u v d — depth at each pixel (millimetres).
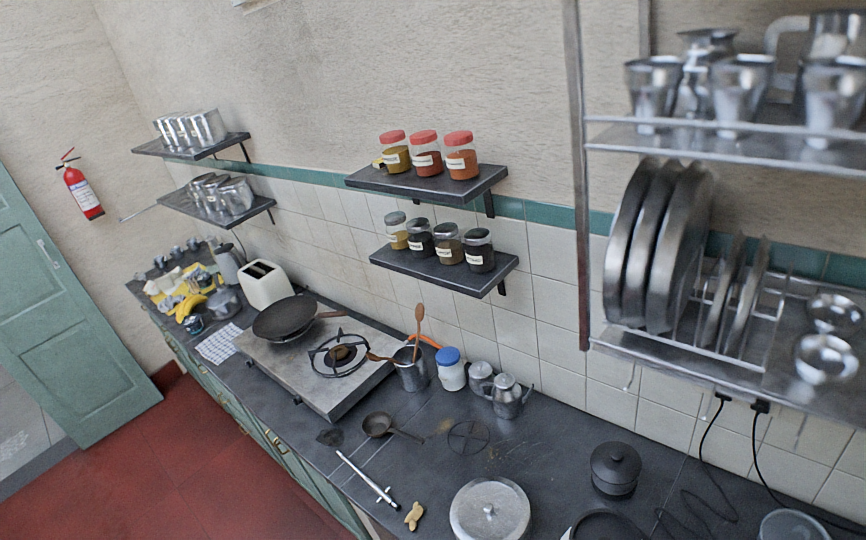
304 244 1933
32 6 2010
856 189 584
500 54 862
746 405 890
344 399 1406
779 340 638
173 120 1701
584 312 703
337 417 1401
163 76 2039
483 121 980
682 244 576
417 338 1475
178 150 1760
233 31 1431
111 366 2644
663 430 1109
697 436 1041
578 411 1290
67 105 2254
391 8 969
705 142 498
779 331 653
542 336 1231
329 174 1502
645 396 1090
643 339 747
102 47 2308
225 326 2046
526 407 1342
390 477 1226
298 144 1538
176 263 2809
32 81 2101
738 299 776
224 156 2031
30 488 2429
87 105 2329
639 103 532
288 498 2135
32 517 2240
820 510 892
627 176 828
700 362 677
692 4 605
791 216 666
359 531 1649
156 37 1866
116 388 2697
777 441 891
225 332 2003
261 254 2372
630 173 821
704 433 1002
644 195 613
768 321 714
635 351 686
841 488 835
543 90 846
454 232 1101
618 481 990
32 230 2168
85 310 2458
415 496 1162
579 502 1058
